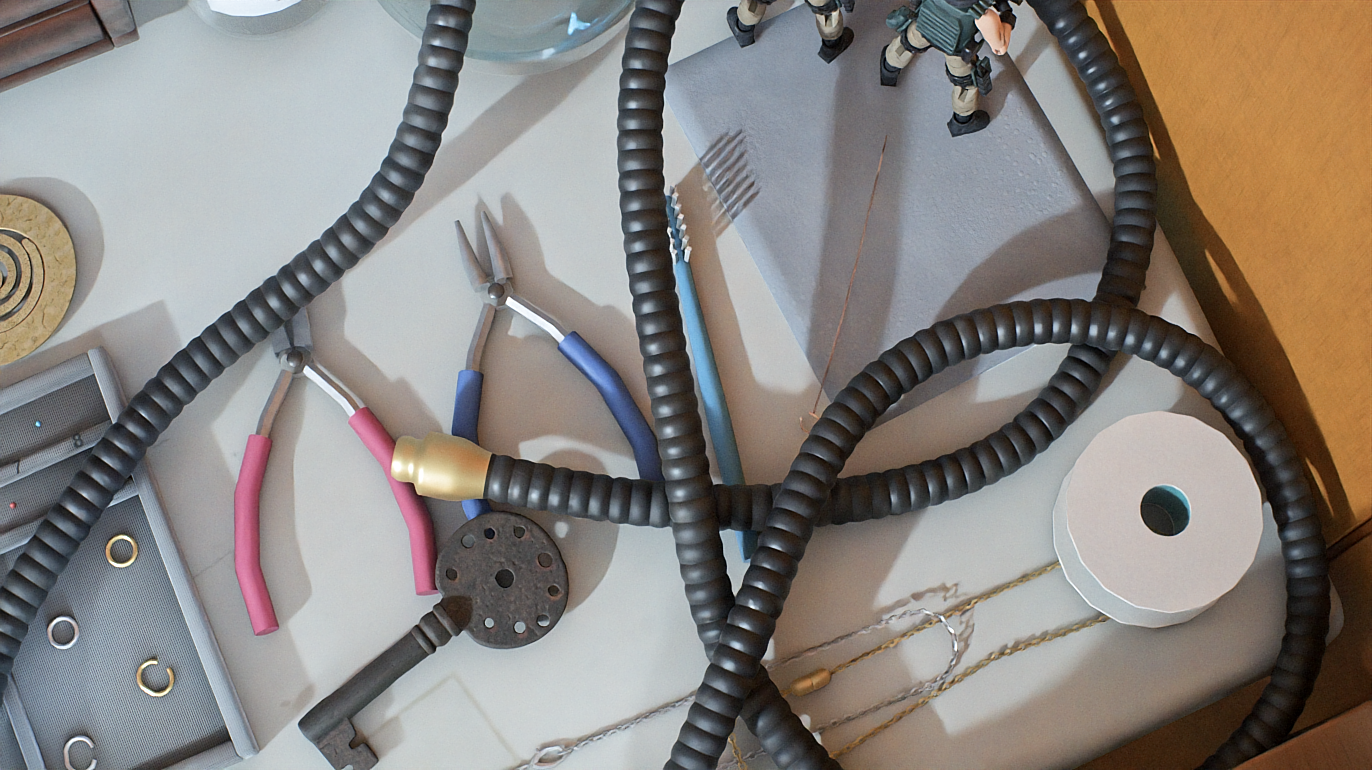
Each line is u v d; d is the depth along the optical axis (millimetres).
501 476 682
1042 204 736
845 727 687
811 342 721
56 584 694
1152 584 671
